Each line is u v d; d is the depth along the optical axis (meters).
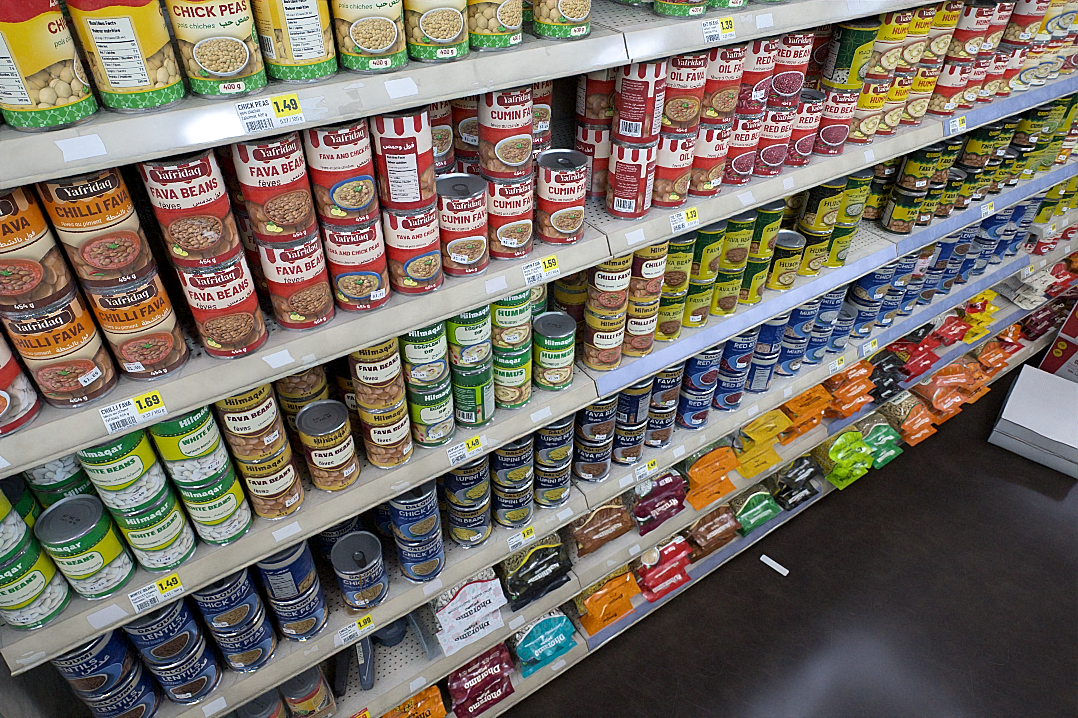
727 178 1.201
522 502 1.334
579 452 1.431
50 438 0.733
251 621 1.083
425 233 0.878
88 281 0.703
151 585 0.918
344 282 0.867
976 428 2.562
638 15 0.962
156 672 1.040
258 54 0.677
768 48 1.068
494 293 0.980
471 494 1.244
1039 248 2.369
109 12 0.586
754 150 1.179
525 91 0.865
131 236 0.699
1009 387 2.745
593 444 1.398
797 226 1.509
